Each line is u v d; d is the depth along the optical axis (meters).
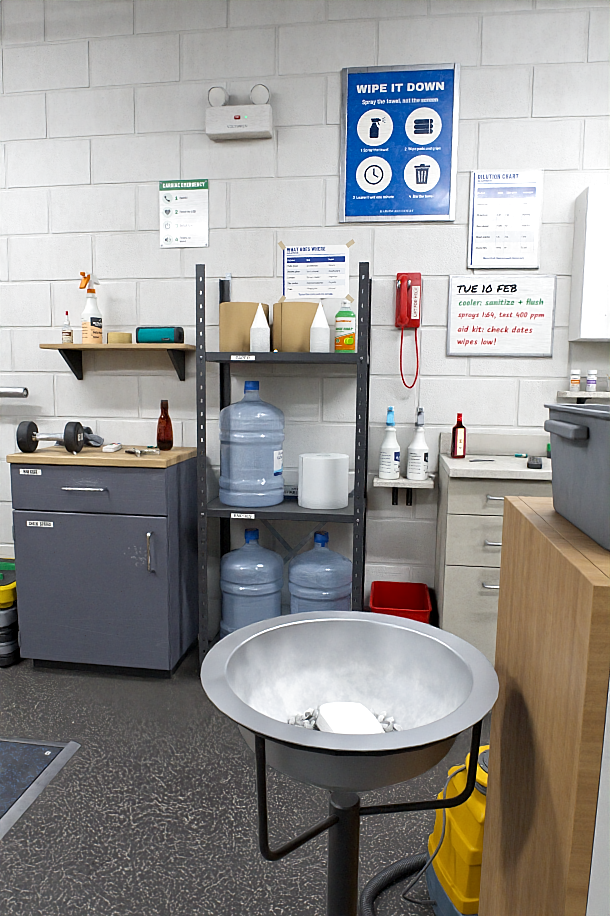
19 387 2.694
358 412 2.241
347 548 2.678
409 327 2.510
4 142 2.665
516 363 2.491
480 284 2.460
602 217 2.235
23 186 2.673
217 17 2.479
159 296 2.653
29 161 2.656
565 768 0.522
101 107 2.587
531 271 2.441
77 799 1.725
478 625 2.212
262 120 2.439
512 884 0.703
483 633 2.213
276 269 2.575
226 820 1.654
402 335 2.491
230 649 0.741
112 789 1.772
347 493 2.446
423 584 2.613
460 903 1.216
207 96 2.472
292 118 2.491
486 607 2.200
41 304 2.728
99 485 2.324
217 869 1.482
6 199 2.692
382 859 1.521
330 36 2.432
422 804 0.709
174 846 1.555
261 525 2.717
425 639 0.791
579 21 2.306
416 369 2.515
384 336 2.549
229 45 2.488
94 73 2.573
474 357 2.510
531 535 0.678
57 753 1.922
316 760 0.581
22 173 2.667
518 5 2.327
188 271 2.623
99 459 2.299
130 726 2.103
